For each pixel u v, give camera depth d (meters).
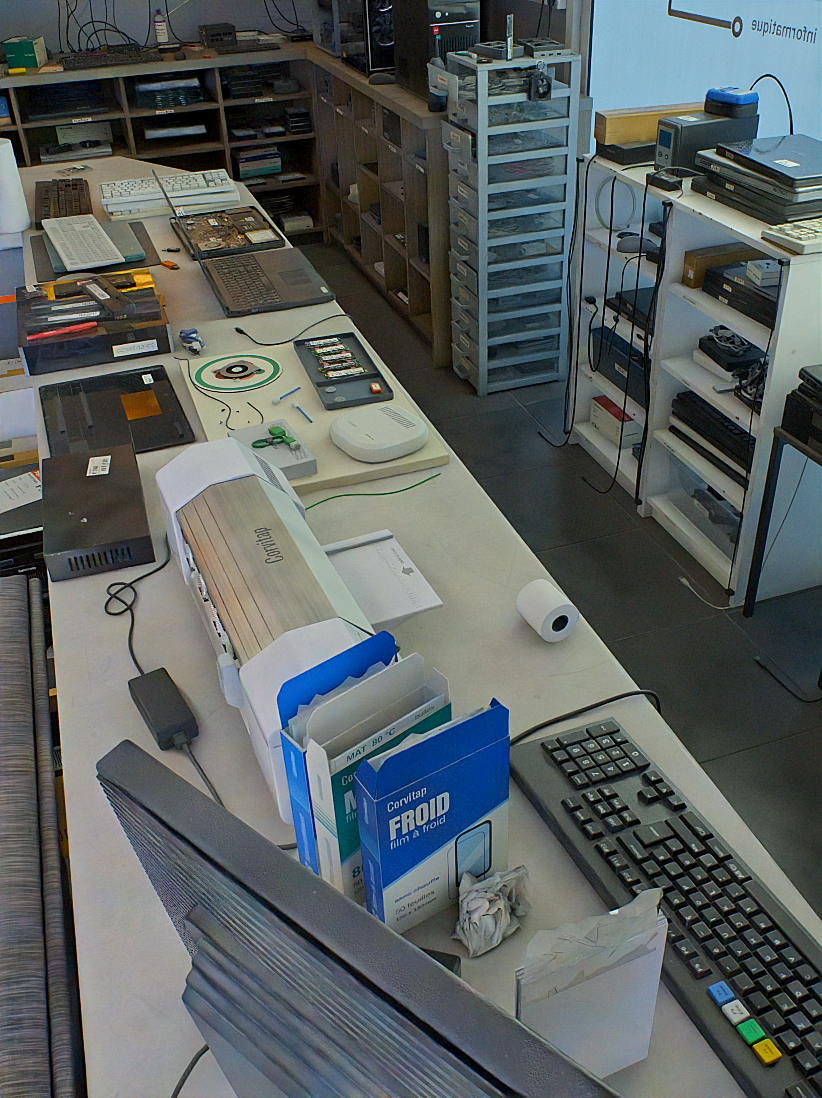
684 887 0.961
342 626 1.064
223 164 5.236
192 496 1.320
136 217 2.879
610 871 0.981
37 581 1.669
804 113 2.769
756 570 2.656
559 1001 0.746
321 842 0.950
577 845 1.007
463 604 1.365
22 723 1.372
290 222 5.386
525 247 3.708
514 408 3.809
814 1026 0.852
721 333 2.753
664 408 2.968
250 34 5.220
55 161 4.898
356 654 0.945
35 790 1.283
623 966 0.757
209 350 2.098
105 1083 0.850
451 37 3.636
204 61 4.795
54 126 5.187
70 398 1.928
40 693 1.441
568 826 1.027
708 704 2.478
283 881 0.497
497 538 1.491
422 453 1.671
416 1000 0.445
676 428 2.969
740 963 0.898
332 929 0.475
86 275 2.443
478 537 1.495
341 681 0.944
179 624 1.353
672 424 2.966
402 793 0.859
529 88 3.337
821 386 2.279
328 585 1.151
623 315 3.129
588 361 3.407
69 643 1.330
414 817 0.884
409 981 0.451
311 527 1.535
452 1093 0.438
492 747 0.897
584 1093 0.407
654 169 2.832
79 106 4.899
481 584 1.400
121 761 0.568
